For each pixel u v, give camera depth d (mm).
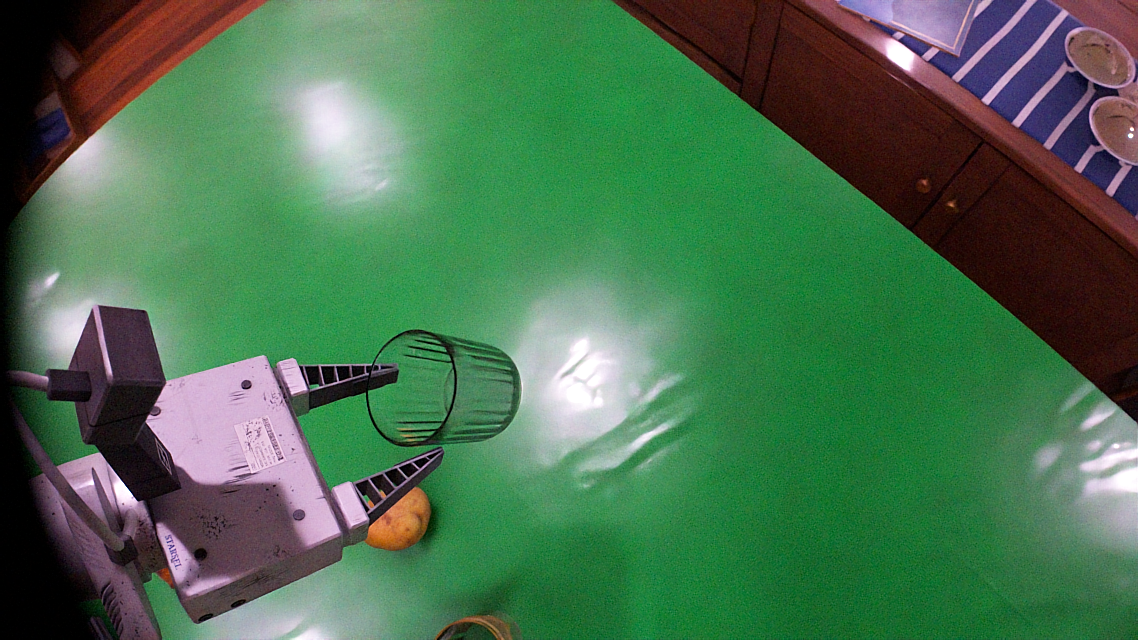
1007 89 933
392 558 692
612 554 707
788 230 877
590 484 735
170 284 806
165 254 823
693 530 720
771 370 798
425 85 949
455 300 816
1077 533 732
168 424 300
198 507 281
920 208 1152
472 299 818
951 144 983
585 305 821
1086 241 913
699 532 720
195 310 793
